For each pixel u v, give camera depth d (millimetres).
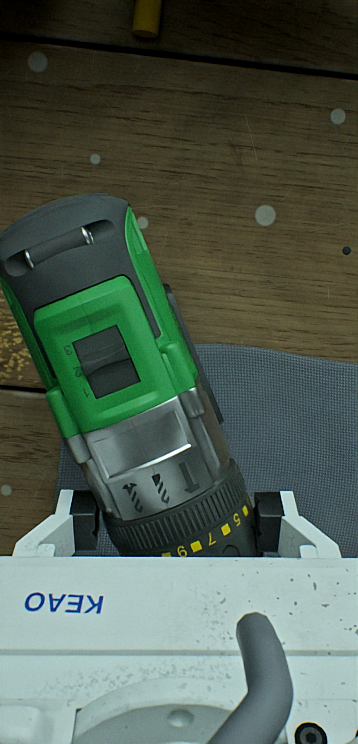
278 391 480
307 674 197
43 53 445
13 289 250
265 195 462
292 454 487
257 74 451
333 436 486
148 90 450
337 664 200
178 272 467
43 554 242
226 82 451
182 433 252
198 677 177
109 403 247
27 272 243
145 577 223
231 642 203
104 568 226
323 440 486
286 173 460
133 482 254
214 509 260
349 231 467
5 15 441
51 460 482
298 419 483
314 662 200
